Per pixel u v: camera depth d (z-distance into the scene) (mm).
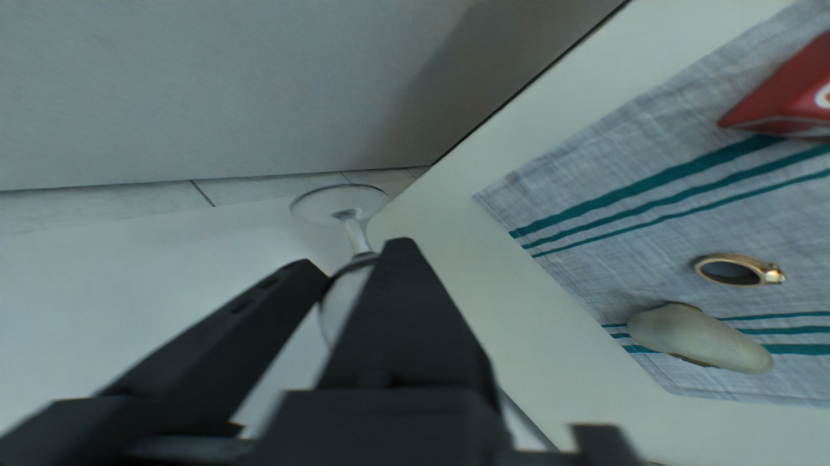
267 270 228
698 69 92
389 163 455
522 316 198
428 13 188
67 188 180
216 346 68
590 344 175
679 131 102
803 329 109
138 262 178
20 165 144
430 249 222
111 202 190
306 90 198
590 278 152
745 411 139
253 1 127
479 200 169
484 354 57
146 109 150
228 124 191
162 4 111
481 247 188
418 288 63
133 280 170
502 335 222
